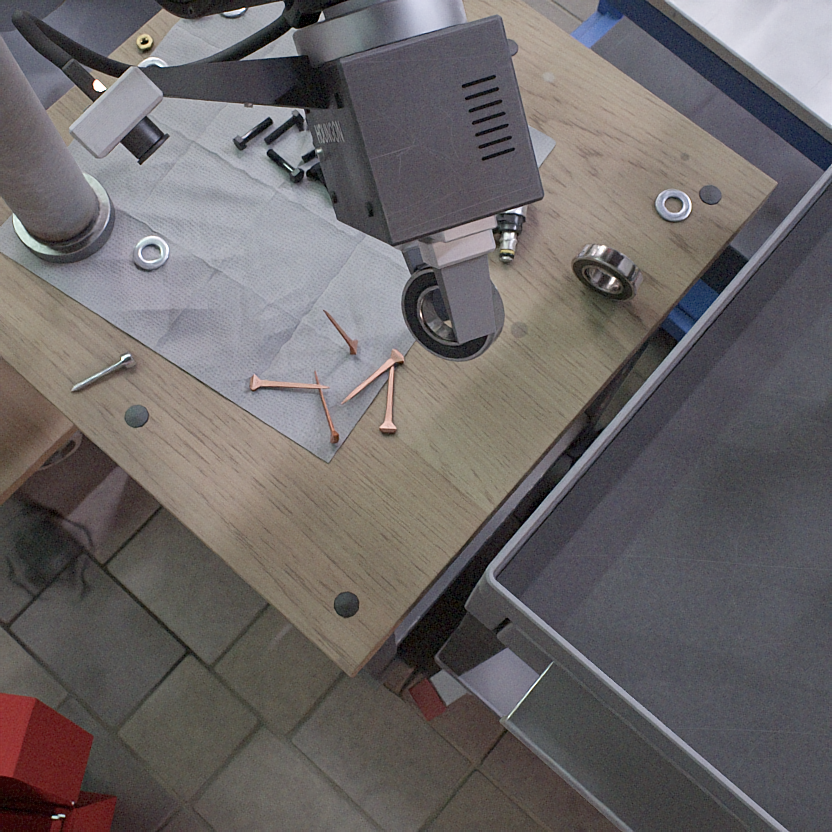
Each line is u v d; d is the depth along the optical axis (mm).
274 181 715
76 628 1227
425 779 1178
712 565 457
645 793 443
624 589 453
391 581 633
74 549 1253
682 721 437
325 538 640
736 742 434
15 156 579
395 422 664
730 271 1146
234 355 675
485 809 1168
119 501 1274
